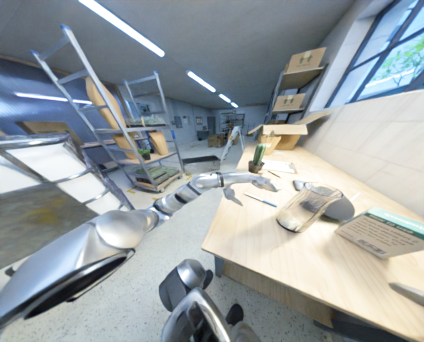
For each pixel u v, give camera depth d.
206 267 0.773
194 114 5.869
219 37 1.269
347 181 0.544
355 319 0.443
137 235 0.129
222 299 0.631
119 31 1.142
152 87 2.866
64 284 0.075
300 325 0.542
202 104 5.684
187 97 4.078
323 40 1.378
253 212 0.378
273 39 1.330
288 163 0.788
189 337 0.179
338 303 0.185
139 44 1.335
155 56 1.579
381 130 0.509
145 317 0.580
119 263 0.117
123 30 1.132
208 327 0.182
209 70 2.054
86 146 1.885
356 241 0.269
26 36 1.163
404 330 0.160
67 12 0.937
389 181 0.439
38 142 0.418
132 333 0.537
